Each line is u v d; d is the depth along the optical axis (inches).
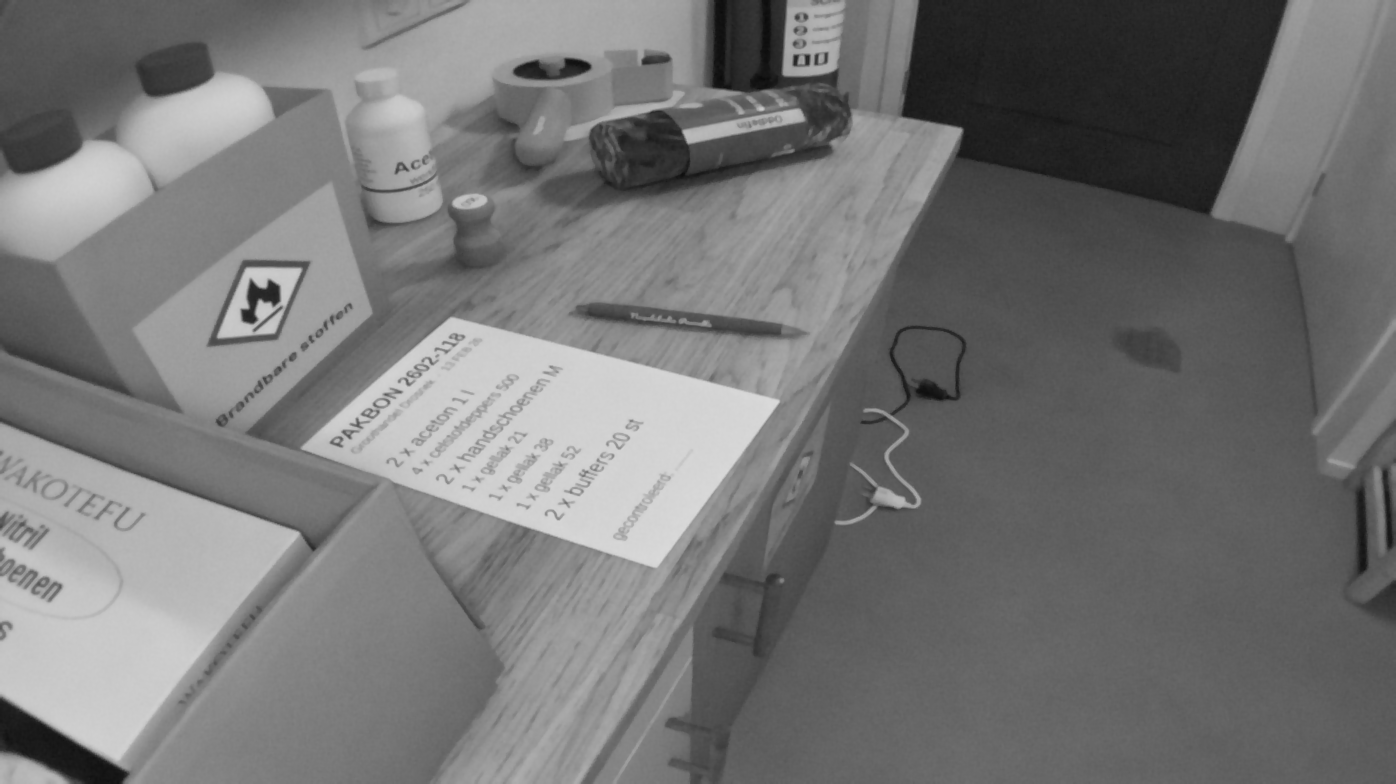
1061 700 50.83
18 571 11.64
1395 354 55.12
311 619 9.85
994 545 59.73
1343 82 72.58
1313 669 51.01
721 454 20.43
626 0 42.10
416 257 26.10
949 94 93.05
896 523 61.22
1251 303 80.33
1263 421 68.33
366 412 21.36
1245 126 82.30
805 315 24.05
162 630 11.08
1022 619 55.34
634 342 23.23
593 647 16.86
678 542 18.70
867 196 28.63
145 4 18.83
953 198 92.27
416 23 28.85
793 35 50.09
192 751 8.29
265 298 19.33
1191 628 54.18
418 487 19.68
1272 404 69.83
